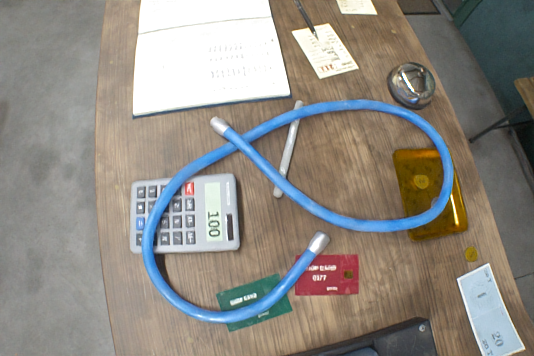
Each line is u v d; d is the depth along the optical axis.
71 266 1.217
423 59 0.498
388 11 0.534
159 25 0.489
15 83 1.518
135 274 0.371
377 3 0.540
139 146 0.427
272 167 0.394
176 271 0.375
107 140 0.428
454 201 0.410
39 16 1.692
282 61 0.466
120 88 0.457
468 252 0.389
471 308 0.363
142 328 0.349
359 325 0.359
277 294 0.354
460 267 0.384
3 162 1.360
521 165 1.451
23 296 1.158
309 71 0.476
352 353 0.321
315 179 0.419
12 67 1.555
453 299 0.369
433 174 0.426
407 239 0.396
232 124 0.441
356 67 0.480
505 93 1.515
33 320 1.128
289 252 0.387
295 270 0.363
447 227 0.400
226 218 0.379
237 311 0.349
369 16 0.525
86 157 1.384
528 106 1.064
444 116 0.461
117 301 0.358
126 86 0.458
